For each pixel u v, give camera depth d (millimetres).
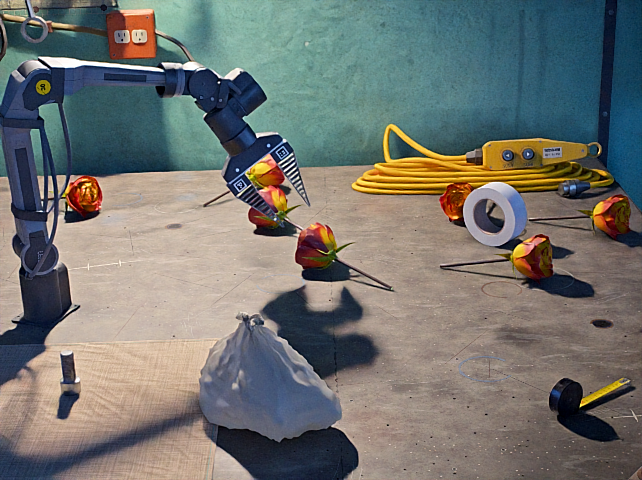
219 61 2689
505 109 2741
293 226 2378
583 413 1636
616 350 1815
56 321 1968
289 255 2229
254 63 2692
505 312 1958
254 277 2132
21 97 1823
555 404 1608
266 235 2333
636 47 2692
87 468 1536
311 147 2767
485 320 1931
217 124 1999
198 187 2634
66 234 2372
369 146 2768
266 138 2041
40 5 2642
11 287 2122
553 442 1566
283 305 2011
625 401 1664
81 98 2715
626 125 2759
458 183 2345
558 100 2735
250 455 1557
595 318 1926
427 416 1641
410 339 1872
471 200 2241
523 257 2050
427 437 1587
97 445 1590
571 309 1962
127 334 1921
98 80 1886
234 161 2036
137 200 2561
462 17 2661
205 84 1961
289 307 2003
